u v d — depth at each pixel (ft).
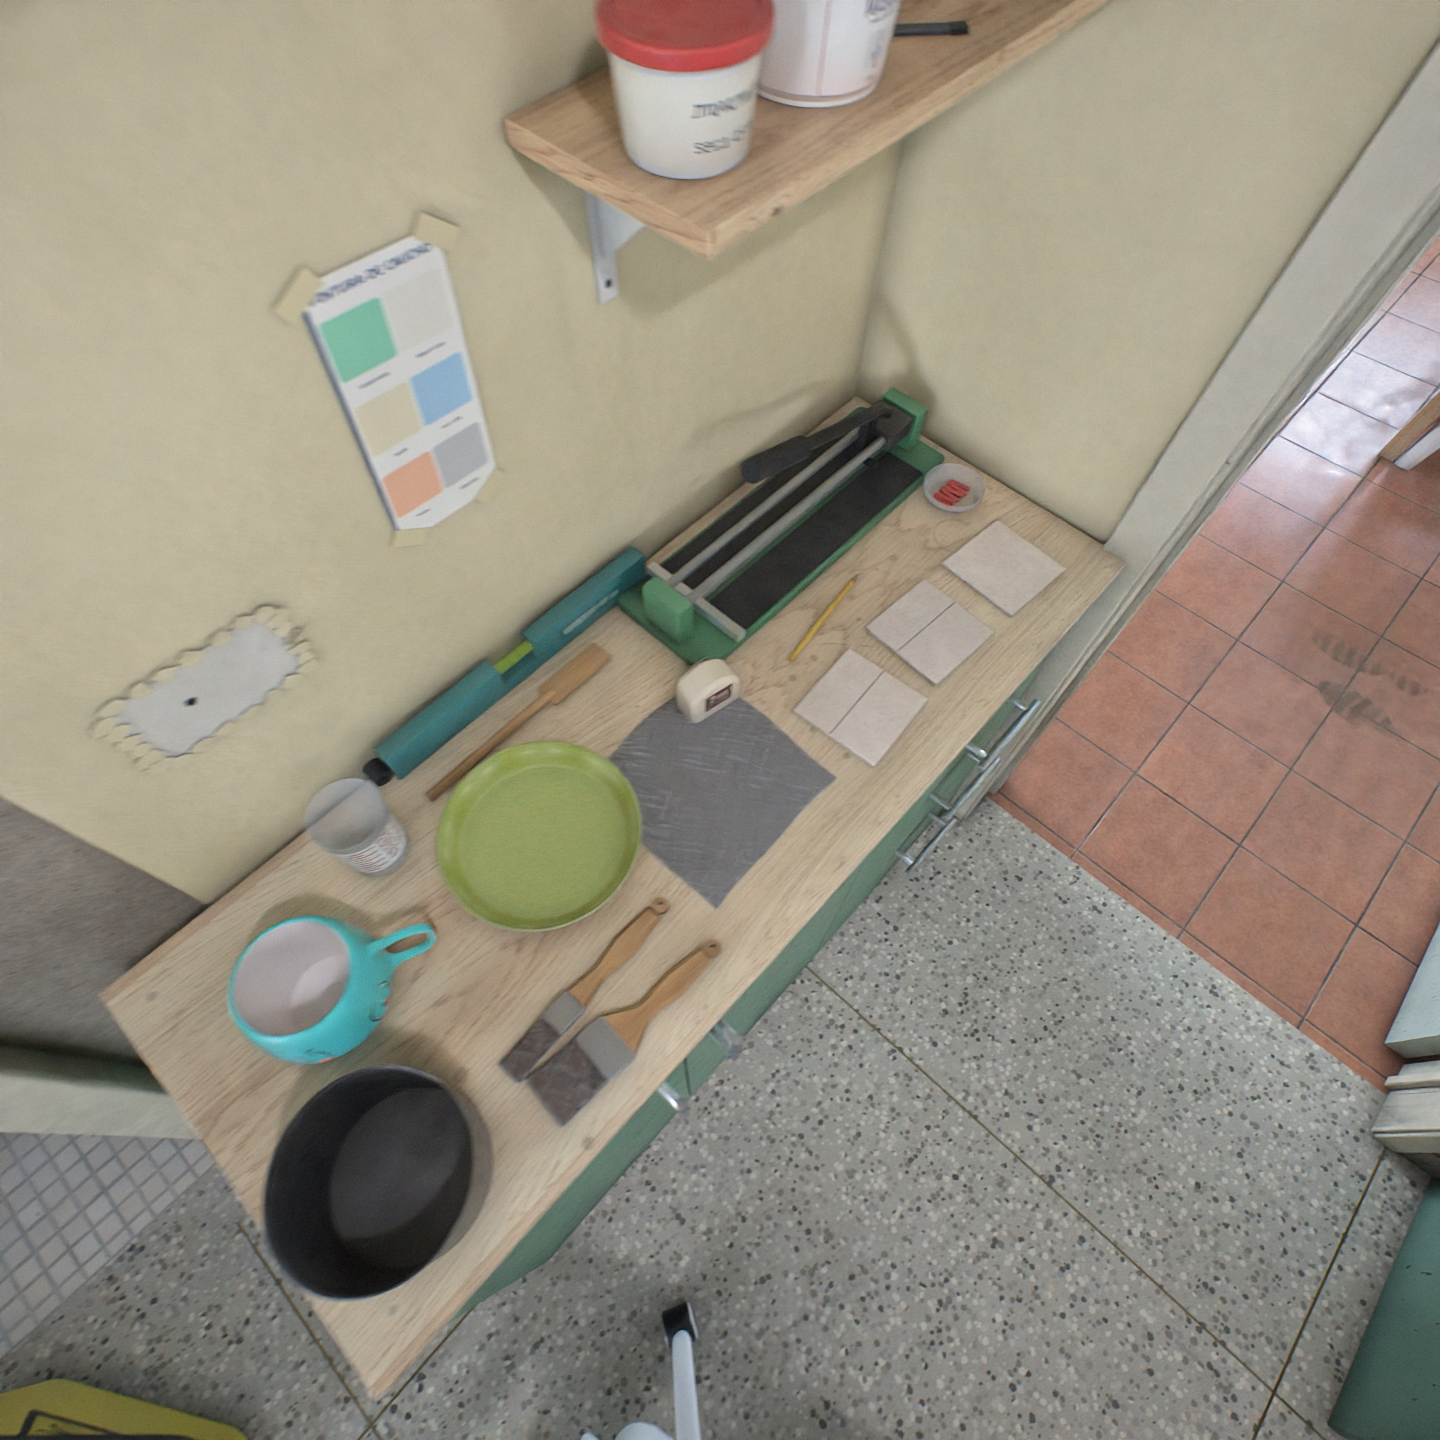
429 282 1.947
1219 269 2.598
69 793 2.096
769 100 1.880
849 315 3.506
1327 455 7.760
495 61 1.755
